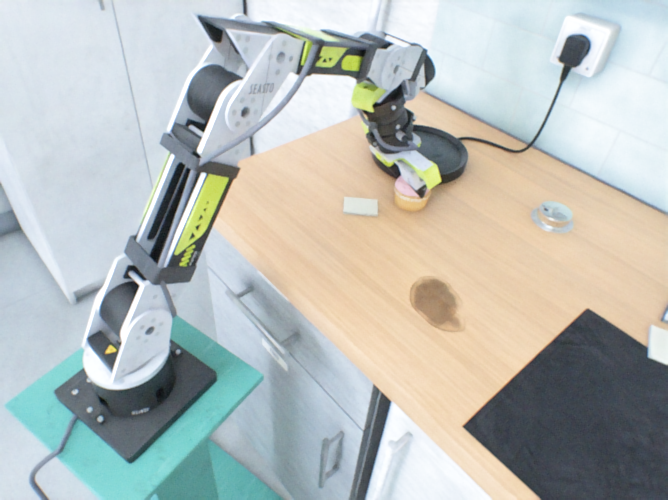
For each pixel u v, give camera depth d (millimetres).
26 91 1324
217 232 914
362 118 749
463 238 823
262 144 1903
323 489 1058
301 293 716
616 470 556
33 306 1808
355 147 1005
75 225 1629
